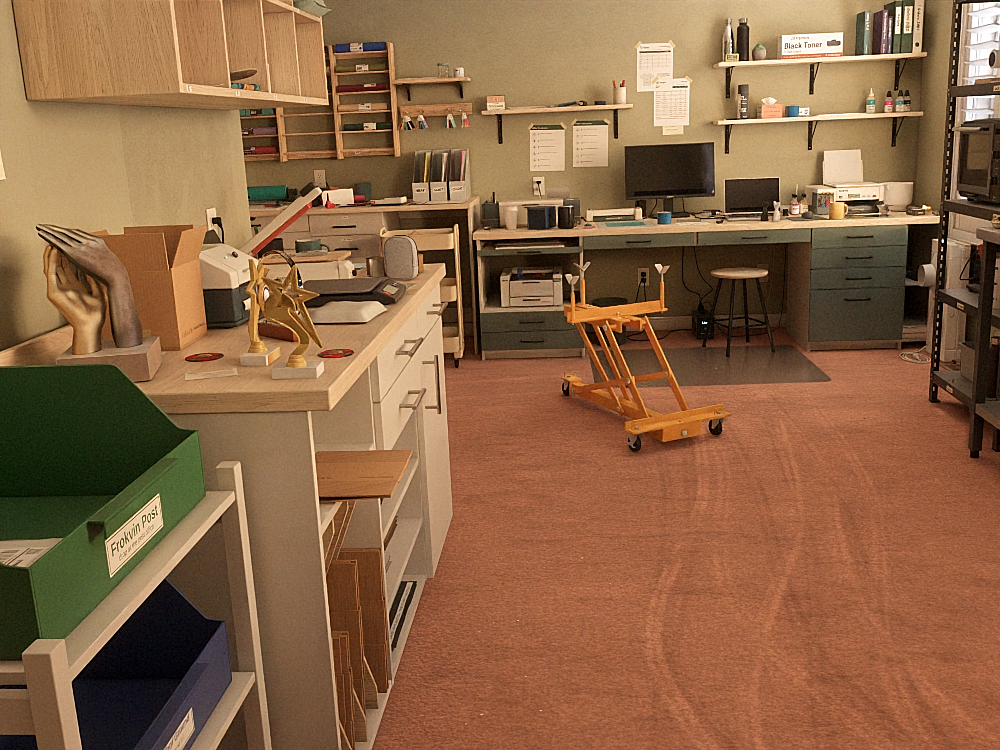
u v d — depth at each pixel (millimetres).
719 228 5567
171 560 1365
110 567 1269
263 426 1661
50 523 1501
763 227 5548
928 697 2301
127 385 1562
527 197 6363
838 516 3359
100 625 1184
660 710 2298
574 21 6089
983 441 4048
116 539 1287
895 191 5902
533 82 6192
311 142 6380
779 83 6089
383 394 2195
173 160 2584
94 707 1602
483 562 3126
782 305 6391
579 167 6295
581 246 5659
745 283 5853
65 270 1786
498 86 6213
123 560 1305
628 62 6123
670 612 2754
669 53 6093
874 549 3093
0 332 1788
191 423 1669
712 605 2783
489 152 6313
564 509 3529
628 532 3306
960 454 3908
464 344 5947
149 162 2437
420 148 6339
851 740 2156
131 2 1834
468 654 2581
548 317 5759
